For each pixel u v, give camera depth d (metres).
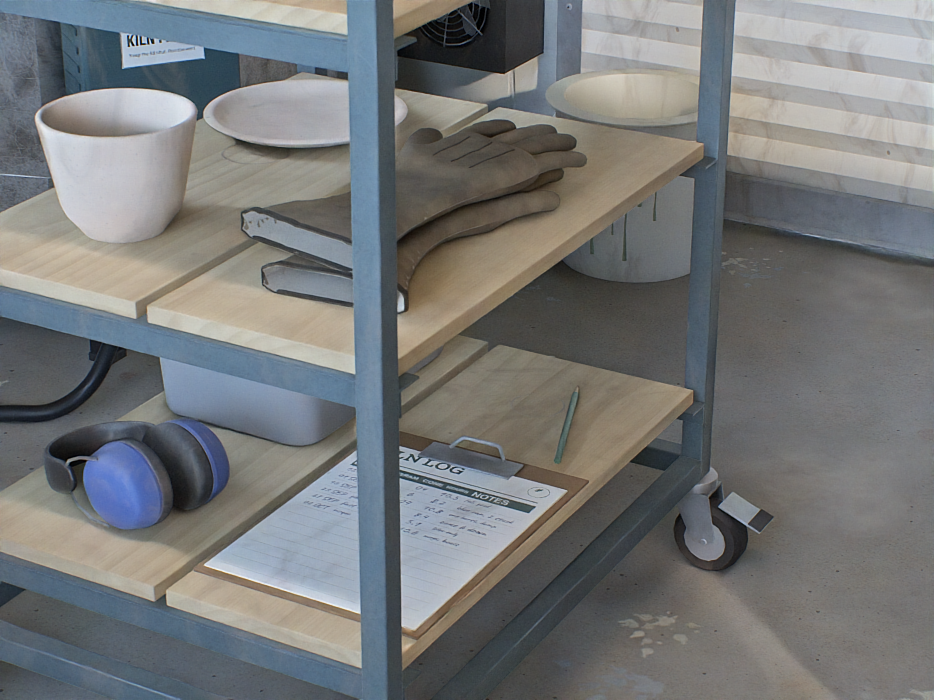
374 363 1.596
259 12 1.569
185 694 1.848
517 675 2.115
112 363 2.775
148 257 1.825
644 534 2.147
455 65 3.302
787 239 3.186
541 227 1.892
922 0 2.985
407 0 1.567
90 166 1.798
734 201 3.232
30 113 2.588
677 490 2.204
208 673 2.117
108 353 2.626
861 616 2.218
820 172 3.148
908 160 3.084
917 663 2.137
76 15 1.648
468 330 2.879
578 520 2.402
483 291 1.760
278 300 1.741
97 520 1.940
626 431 2.126
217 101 2.153
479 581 1.856
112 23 1.633
